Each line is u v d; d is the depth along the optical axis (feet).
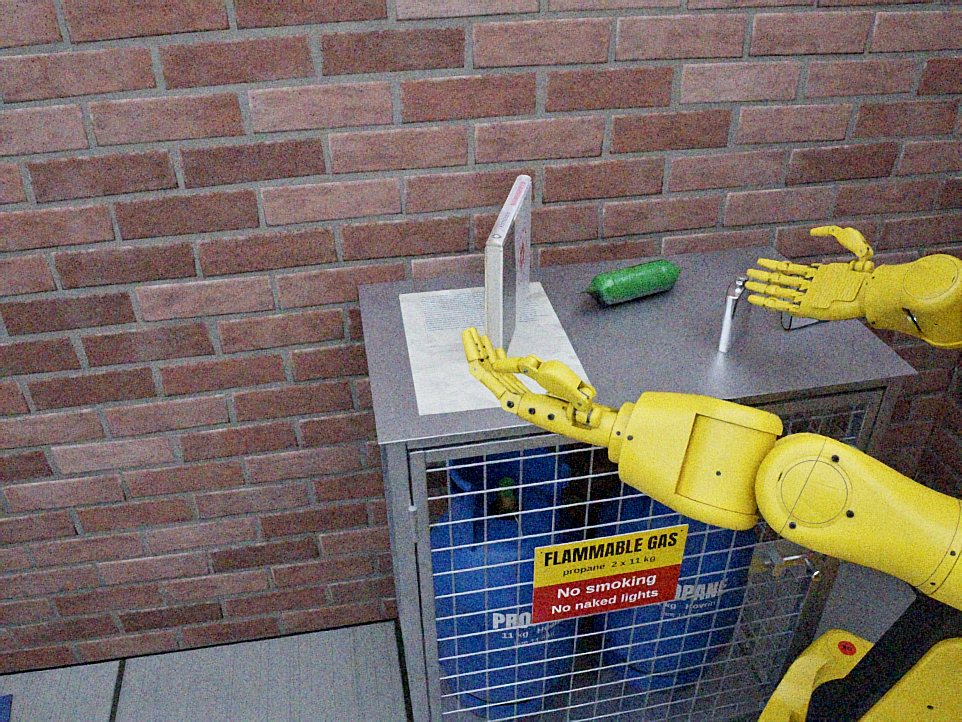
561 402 2.222
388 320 4.056
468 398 3.473
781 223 4.713
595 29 3.891
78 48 3.504
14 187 3.768
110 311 4.212
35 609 5.243
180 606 5.469
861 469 1.878
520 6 3.766
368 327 4.000
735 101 4.237
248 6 3.545
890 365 3.647
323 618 5.797
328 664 5.608
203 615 5.555
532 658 4.606
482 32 3.799
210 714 5.272
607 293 4.028
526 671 4.661
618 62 4.011
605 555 3.918
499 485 4.471
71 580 5.164
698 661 4.924
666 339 3.866
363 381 4.749
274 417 4.771
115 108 3.667
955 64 4.344
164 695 5.393
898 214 4.837
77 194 3.842
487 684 4.345
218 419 4.701
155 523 5.039
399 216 4.241
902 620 3.189
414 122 3.982
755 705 5.050
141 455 4.740
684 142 4.311
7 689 5.412
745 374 3.602
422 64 3.835
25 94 3.555
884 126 4.484
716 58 4.092
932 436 5.943
